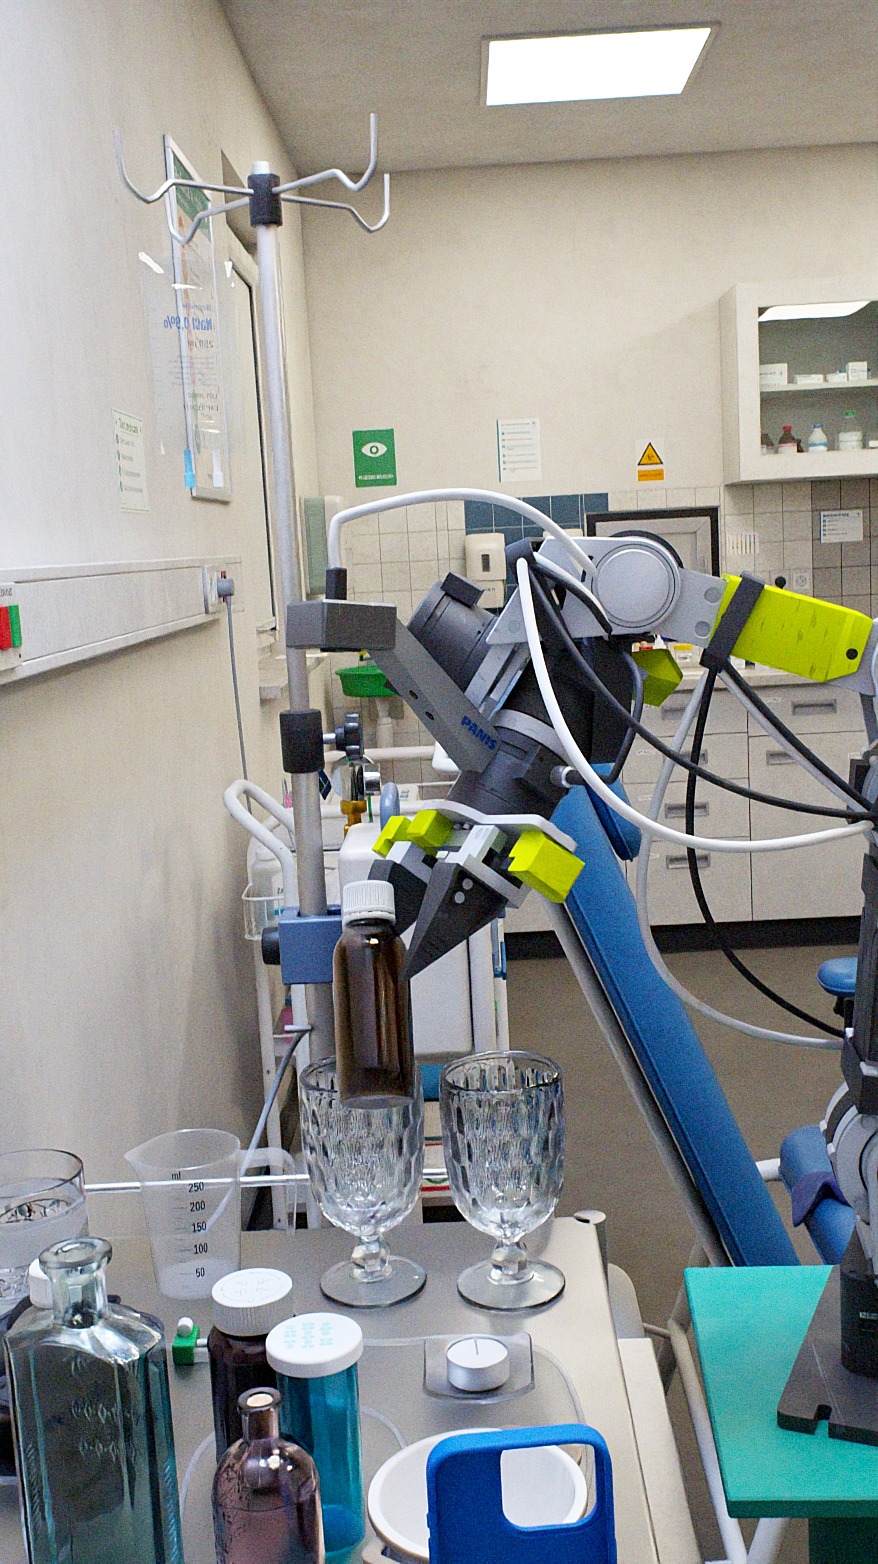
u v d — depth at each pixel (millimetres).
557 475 5333
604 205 5194
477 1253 1108
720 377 5275
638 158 5169
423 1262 1099
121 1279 1098
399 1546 695
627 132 4852
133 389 2363
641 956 1616
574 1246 1111
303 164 5030
